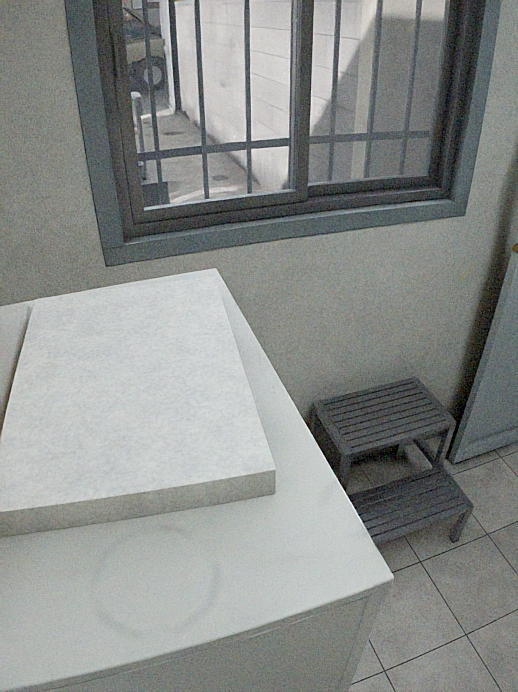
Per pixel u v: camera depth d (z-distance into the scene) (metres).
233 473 0.362
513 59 1.281
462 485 1.986
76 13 0.911
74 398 0.426
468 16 1.200
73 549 0.340
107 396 0.428
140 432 0.394
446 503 1.660
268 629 0.307
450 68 1.314
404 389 1.807
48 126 1.025
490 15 1.181
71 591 0.314
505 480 1.998
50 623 0.295
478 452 2.086
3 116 0.980
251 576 0.327
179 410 0.415
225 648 0.305
